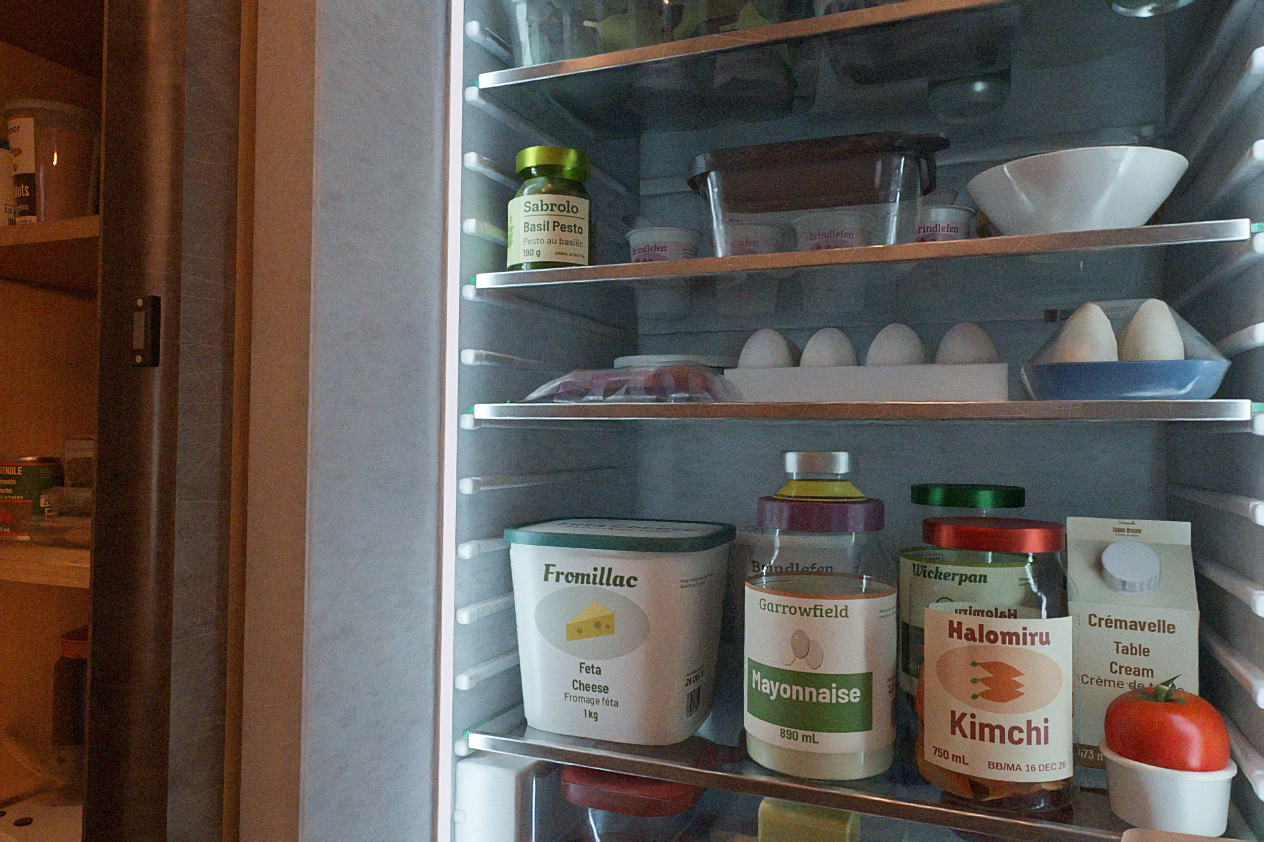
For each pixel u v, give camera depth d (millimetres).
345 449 499
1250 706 480
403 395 547
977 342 583
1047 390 483
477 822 590
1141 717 457
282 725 478
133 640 496
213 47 478
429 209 572
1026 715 473
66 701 941
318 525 479
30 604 1009
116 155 489
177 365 458
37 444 1016
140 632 498
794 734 515
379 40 526
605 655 578
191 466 465
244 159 497
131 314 474
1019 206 500
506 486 642
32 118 859
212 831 478
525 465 686
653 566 565
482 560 630
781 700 520
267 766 481
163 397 503
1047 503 746
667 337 880
